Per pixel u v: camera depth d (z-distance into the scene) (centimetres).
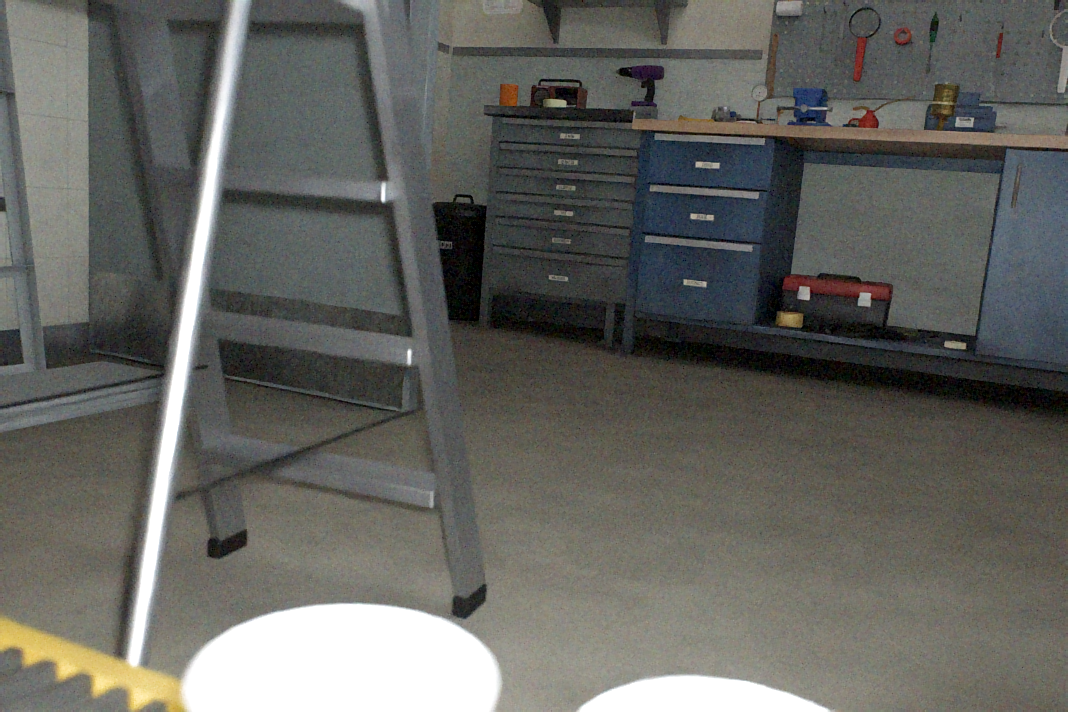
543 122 392.9
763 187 342.3
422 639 45.5
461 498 128.2
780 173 357.6
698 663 125.1
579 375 324.9
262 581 139.8
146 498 77.1
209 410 137.9
